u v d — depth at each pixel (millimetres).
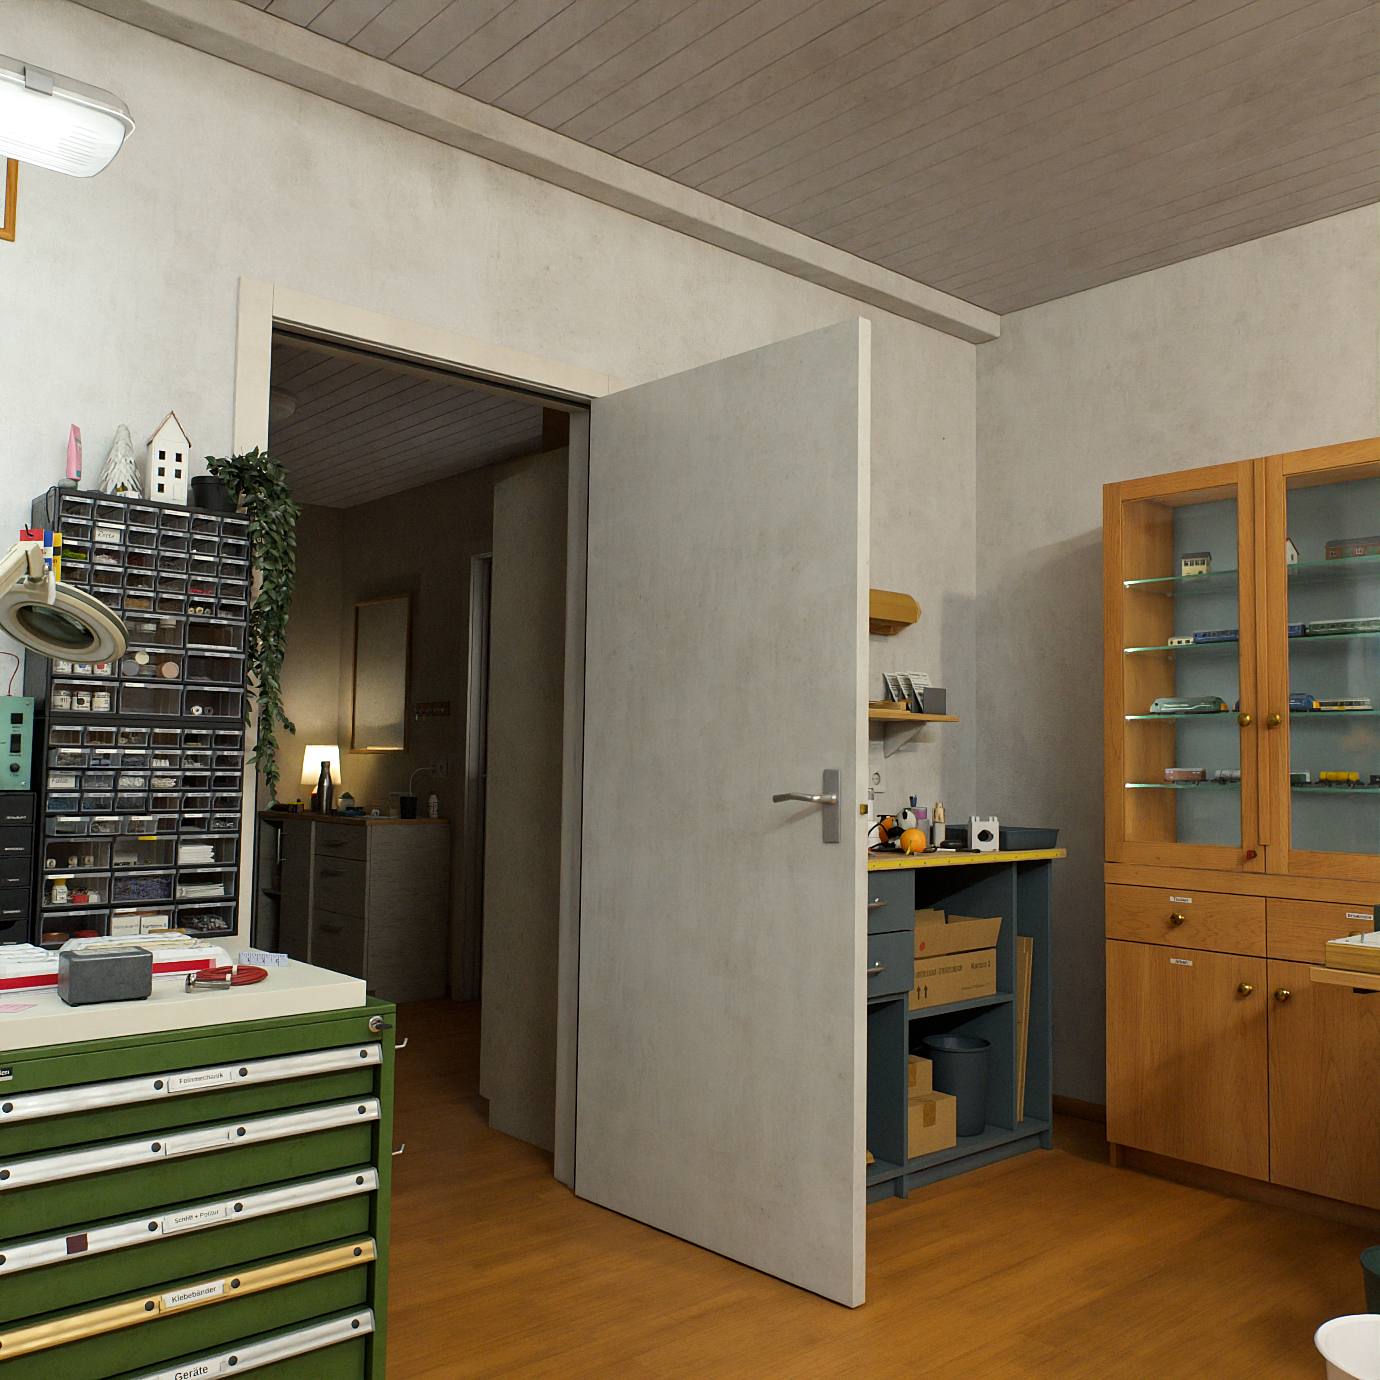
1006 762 4275
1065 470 4164
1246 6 2595
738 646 2878
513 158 3133
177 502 2465
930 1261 2815
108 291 2537
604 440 3269
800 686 2736
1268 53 2763
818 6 2616
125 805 2370
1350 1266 2821
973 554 4405
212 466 2487
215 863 2478
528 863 3723
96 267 2524
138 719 2383
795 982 2701
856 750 2616
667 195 3392
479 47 2784
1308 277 3605
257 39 2653
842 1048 2600
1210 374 3808
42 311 2455
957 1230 3006
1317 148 3179
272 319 2761
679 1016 2953
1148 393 3957
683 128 3124
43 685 2295
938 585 4269
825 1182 2613
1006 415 4348
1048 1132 3651
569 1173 3269
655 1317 2510
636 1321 2491
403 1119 3870
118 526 2363
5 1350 1637
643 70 2867
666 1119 2966
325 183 2855
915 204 3527
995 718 4317
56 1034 1705
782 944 2734
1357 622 3197
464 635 5928
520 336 3188
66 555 2320
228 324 2696
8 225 2408
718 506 2950
